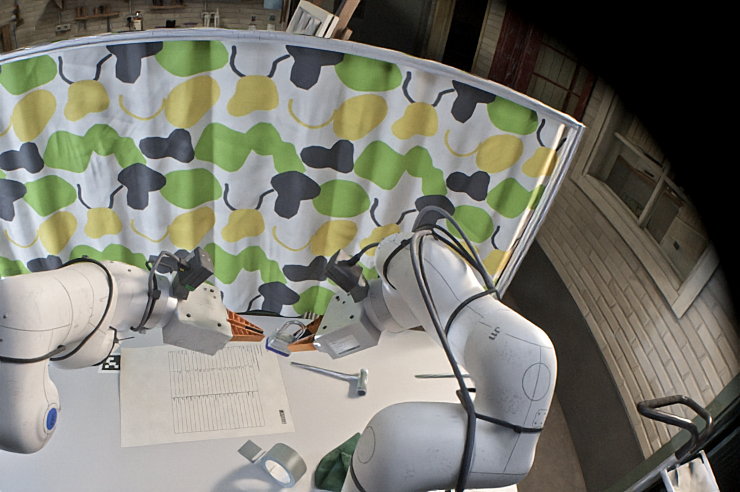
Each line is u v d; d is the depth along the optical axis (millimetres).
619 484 1546
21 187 800
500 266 925
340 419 978
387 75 580
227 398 990
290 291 1051
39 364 370
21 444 382
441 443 354
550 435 1957
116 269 541
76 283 414
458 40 4492
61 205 851
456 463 357
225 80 616
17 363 351
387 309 551
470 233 865
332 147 729
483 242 875
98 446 919
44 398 389
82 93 621
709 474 821
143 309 570
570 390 1968
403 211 849
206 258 561
